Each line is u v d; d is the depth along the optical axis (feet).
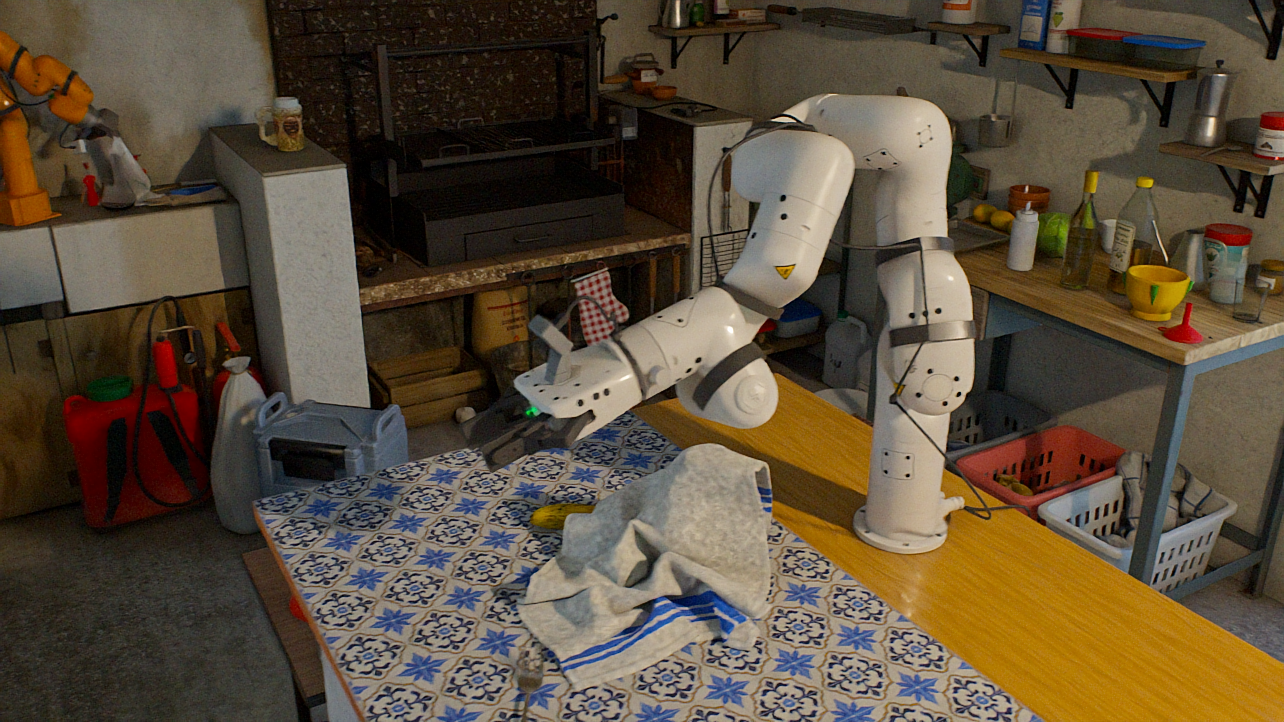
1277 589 9.962
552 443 3.532
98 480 10.762
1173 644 4.266
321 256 10.505
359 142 12.610
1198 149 9.130
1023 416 11.728
